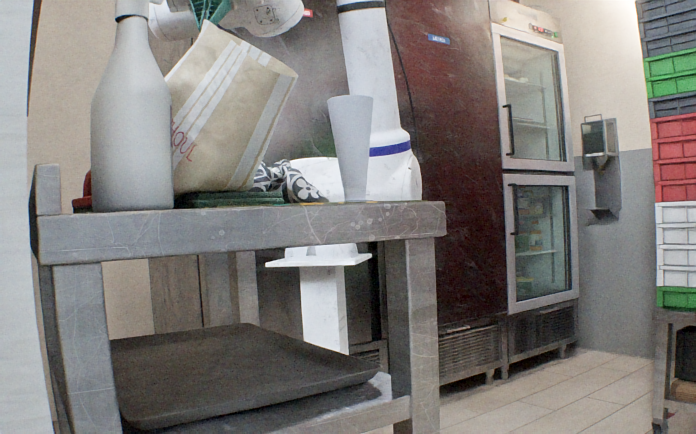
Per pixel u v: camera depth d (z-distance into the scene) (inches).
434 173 84.12
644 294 102.10
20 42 13.18
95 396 15.34
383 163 53.19
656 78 57.89
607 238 108.90
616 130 104.87
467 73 88.78
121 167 17.22
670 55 55.97
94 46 83.45
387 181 53.76
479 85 90.39
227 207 17.74
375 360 78.10
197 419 19.93
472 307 88.74
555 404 81.62
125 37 18.00
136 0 18.03
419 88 82.64
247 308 38.40
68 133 81.52
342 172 23.96
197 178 19.67
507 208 93.87
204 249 17.14
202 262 64.09
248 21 31.66
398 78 80.30
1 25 12.83
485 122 91.00
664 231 59.08
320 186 55.83
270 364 28.29
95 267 15.50
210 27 21.47
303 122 71.12
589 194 111.99
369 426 21.48
